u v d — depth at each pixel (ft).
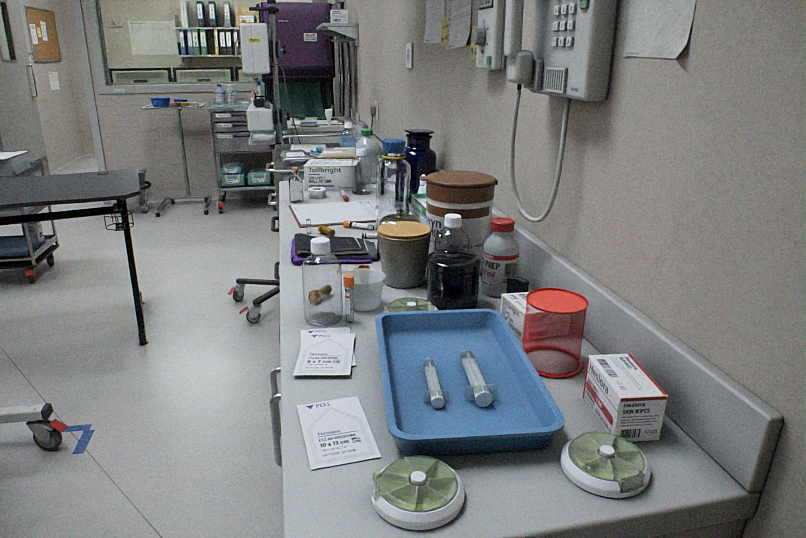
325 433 2.118
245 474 6.215
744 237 1.878
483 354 2.688
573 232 3.045
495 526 1.717
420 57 6.083
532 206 3.538
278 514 5.673
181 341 9.082
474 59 4.371
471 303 3.143
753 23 1.771
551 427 1.992
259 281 10.416
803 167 1.634
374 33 8.871
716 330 2.035
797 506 1.717
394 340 2.814
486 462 1.992
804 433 1.683
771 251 1.771
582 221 2.942
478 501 1.815
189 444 6.680
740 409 1.852
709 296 2.061
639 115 2.403
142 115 16.716
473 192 3.455
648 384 2.102
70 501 5.766
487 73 4.149
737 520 1.872
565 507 1.790
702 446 2.044
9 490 5.883
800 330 1.680
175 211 16.542
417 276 3.457
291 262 3.886
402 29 6.867
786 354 1.736
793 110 1.653
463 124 4.784
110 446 6.613
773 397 1.794
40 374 8.077
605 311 2.653
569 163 3.037
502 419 2.208
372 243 4.215
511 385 2.436
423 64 5.976
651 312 2.413
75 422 7.032
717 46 1.933
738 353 1.935
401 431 2.126
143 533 5.401
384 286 3.498
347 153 6.918
